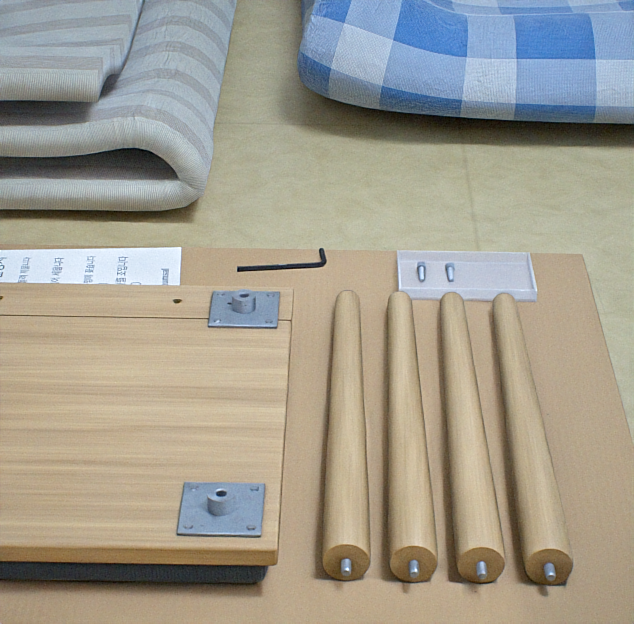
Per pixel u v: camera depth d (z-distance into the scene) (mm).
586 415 1399
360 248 1675
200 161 1681
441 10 1922
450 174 1833
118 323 1435
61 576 1190
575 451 1352
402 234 1704
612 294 1596
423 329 1523
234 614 1170
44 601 1181
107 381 1352
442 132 1935
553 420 1392
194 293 1484
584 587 1201
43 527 1181
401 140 1913
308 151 1884
